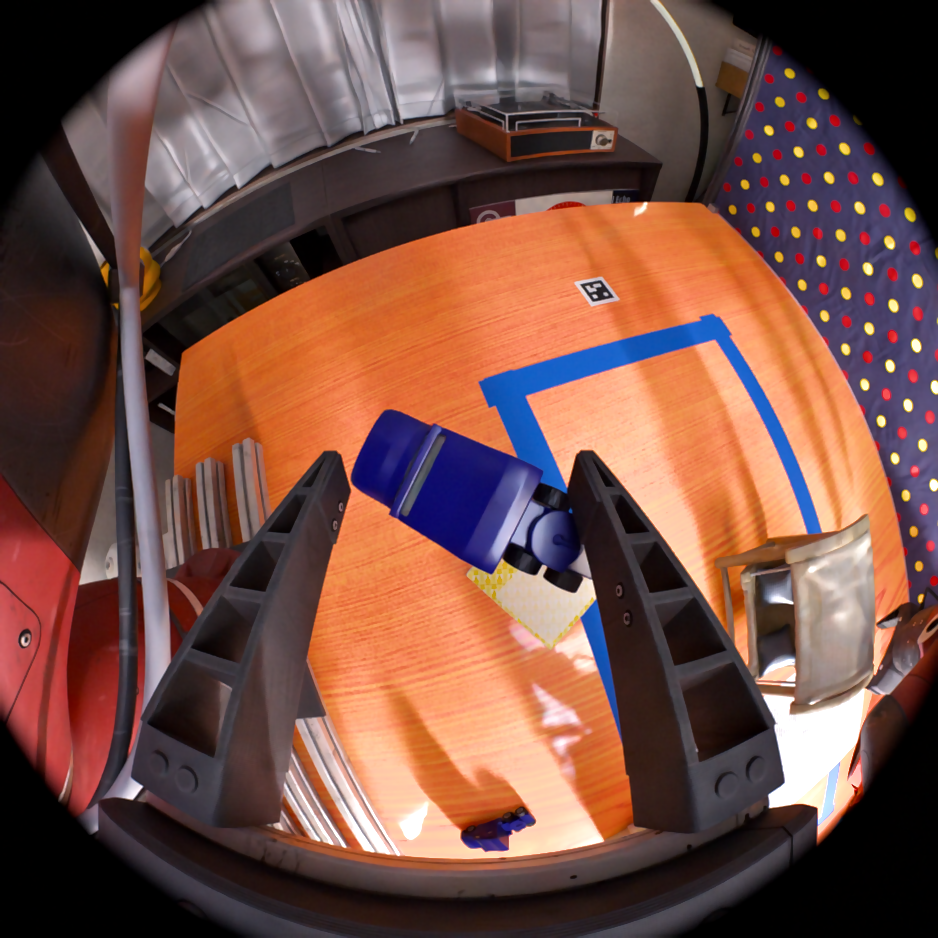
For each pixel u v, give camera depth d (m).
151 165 0.456
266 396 0.417
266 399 0.416
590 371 0.382
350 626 0.323
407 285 0.449
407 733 0.283
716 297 0.406
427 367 0.403
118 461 0.057
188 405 0.434
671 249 0.442
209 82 0.333
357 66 0.477
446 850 0.224
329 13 0.279
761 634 0.242
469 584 0.327
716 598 0.291
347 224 0.668
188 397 0.439
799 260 0.343
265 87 0.437
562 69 0.555
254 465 0.361
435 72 0.549
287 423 0.400
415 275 0.454
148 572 0.054
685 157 0.930
